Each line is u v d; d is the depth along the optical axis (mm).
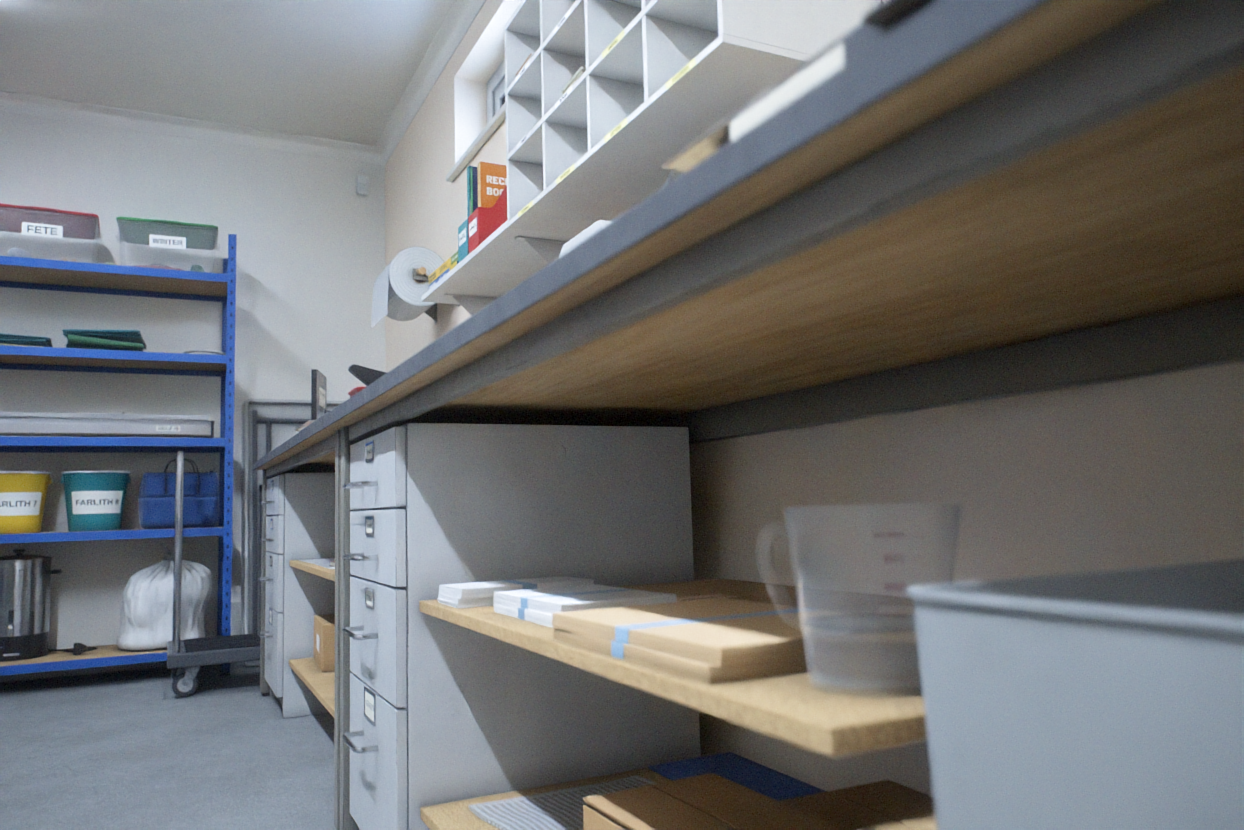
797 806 1157
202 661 3370
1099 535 1085
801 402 1480
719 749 1813
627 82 1742
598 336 826
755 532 1717
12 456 3932
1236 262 747
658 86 1501
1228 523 953
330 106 4245
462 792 1485
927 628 486
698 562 1899
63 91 4021
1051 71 388
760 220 578
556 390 1418
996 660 445
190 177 4369
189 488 3924
